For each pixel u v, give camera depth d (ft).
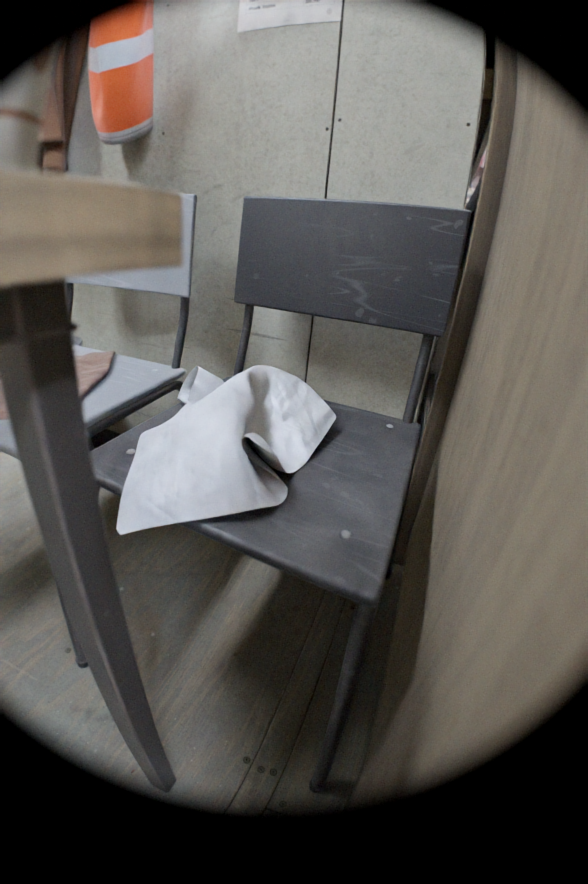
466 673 0.682
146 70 2.213
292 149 2.252
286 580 2.756
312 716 1.878
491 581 0.725
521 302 1.037
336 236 2.013
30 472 0.633
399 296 1.949
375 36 1.823
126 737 1.116
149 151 2.635
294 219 2.087
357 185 2.184
